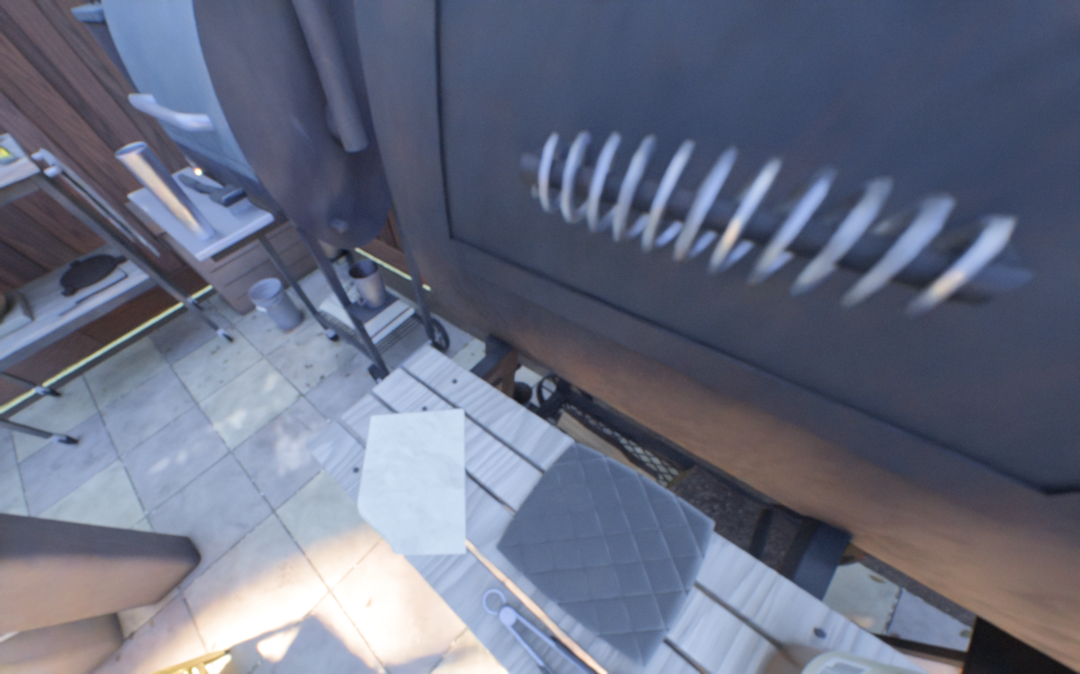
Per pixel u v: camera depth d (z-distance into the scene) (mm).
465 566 258
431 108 191
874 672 157
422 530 276
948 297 81
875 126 97
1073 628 169
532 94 153
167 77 604
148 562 978
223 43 486
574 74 138
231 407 1528
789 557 261
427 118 198
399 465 310
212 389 1605
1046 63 77
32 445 1568
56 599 807
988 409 121
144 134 1528
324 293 1889
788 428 186
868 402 146
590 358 270
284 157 627
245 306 1845
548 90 148
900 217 82
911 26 85
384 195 829
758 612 220
